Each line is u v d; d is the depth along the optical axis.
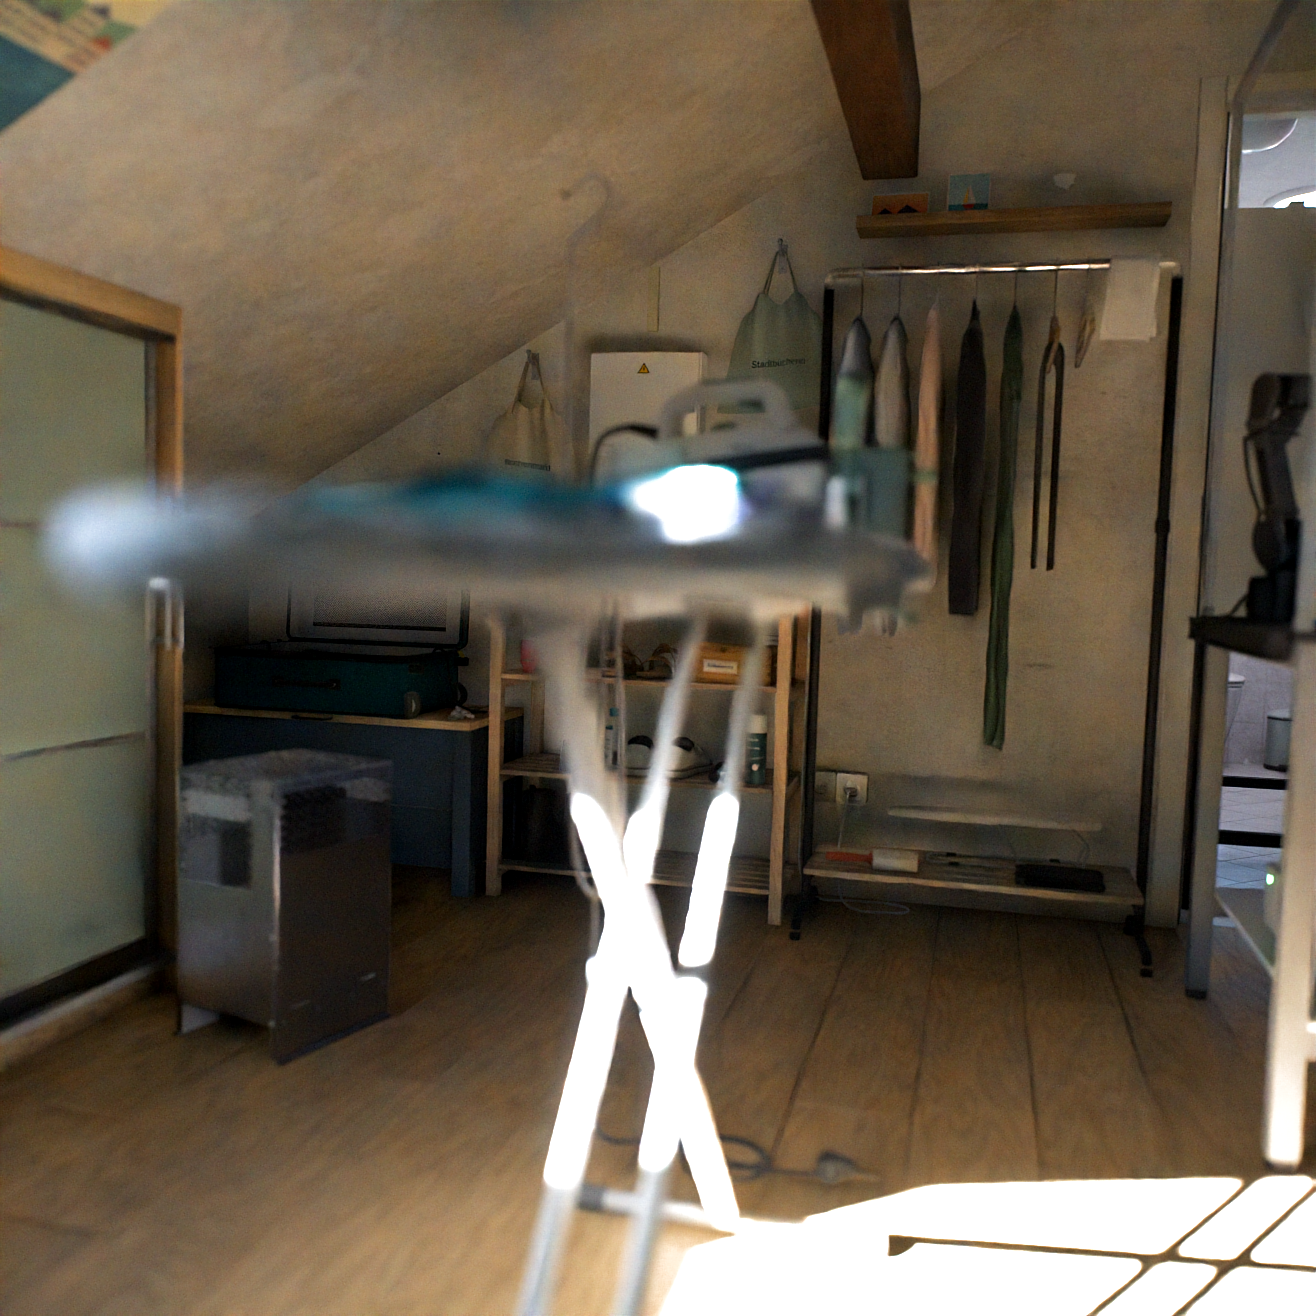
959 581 2.699
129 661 2.283
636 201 2.910
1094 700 3.115
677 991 2.521
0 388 1.955
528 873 3.460
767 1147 1.846
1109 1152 1.862
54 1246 1.527
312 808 2.137
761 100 2.727
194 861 2.218
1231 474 3.164
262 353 2.723
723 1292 1.477
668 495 0.750
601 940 2.854
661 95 2.492
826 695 3.291
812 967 2.701
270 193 2.157
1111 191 3.028
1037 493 2.728
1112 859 3.128
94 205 1.955
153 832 2.365
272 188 2.146
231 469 3.277
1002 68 3.075
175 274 2.255
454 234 2.629
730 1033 2.299
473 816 3.192
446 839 3.198
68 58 1.633
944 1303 1.461
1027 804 3.174
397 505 0.758
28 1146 1.783
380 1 1.826
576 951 2.766
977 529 2.677
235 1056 2.127
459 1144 1.827
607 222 2.943
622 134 2.568
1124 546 3.073
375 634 3.573
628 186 2.814
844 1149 1.847
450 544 0.487
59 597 2.102
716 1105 1.986
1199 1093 2.088
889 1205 1.686
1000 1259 1.559
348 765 2.238
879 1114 1.971
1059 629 3.125
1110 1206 1.700
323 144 2.095
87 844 2.197
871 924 3.050
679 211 3.087
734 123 2.770
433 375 3.335
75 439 2.121
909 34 2.675
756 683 1.361
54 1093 1.960
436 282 2.806
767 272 3.259
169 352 2.344
